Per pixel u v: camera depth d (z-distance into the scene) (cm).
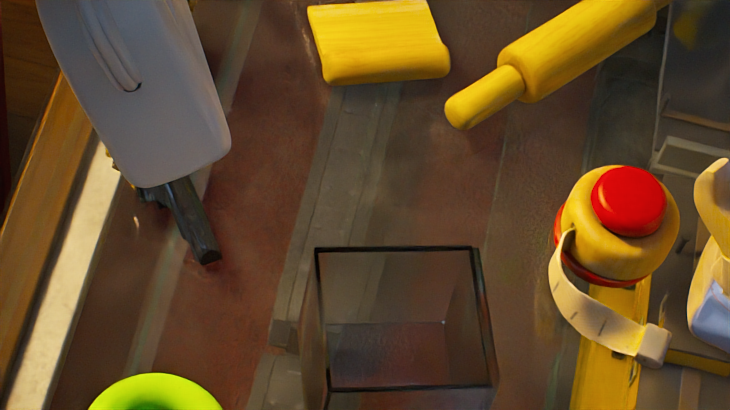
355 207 157.9
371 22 96.2
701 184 81.2
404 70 94.0
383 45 95.1
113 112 51.3
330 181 158.7
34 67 207.0
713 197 81.1
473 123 92.4
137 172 53.2
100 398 80.1
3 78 174.7
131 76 49.8
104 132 51.7
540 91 94.1
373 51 93.7
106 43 48.4
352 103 163.9
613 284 89.7
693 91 125.6
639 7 97.3
